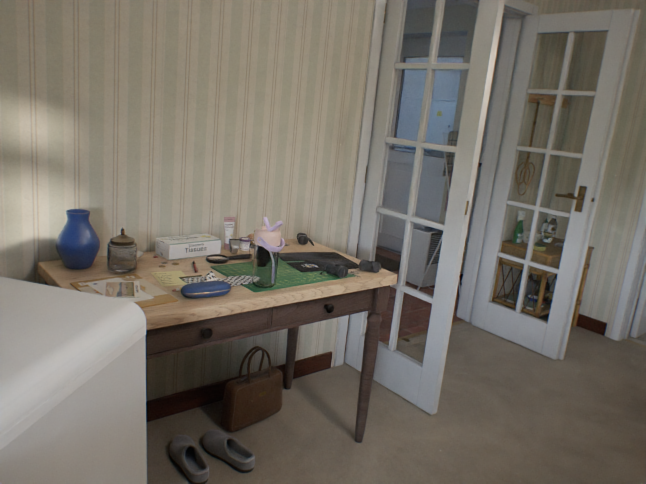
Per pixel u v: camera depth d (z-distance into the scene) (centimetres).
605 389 302.8
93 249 181.4
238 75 219.4
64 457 95.0
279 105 235.2
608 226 377.6
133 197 204.0
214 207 227.0
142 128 199.9
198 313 159.9
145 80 196.4
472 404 271.9
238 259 212.6
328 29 241.9
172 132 207.6
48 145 181.4
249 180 234.7
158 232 213.8
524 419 262.8
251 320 178.0
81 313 107.7
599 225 382.2
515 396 284.5
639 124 357.9
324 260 222.4
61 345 95.4
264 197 241.9
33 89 174.6
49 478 91.8
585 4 372.4
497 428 252.6
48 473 91.3
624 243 370.5
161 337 158.4
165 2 194.3
